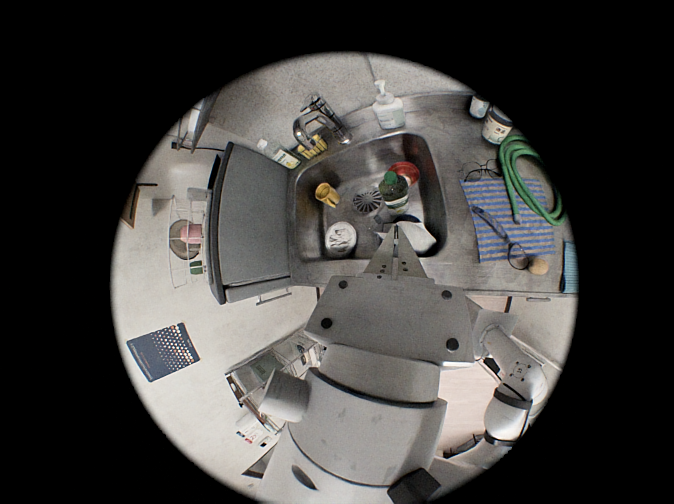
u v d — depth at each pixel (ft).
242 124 0.392
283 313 3.504
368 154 0.921
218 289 0.807
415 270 0.296
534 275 0.304
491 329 0.866
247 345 2.396
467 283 0.664
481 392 2.198
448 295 0.173
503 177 0.280
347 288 0.252
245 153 0.701
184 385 0.806
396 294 0.212
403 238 0.417
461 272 0.678
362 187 1.409
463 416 2.522
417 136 0.536
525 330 0.995
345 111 0.533
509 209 0.343
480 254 0.567
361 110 0.500
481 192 0.441
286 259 1.534
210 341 1.601
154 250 0.613
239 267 0.991
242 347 2.268
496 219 0.434
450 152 0.454
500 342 0.643
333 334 0.193
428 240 0.831
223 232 0.795
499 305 1.974
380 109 0.394
